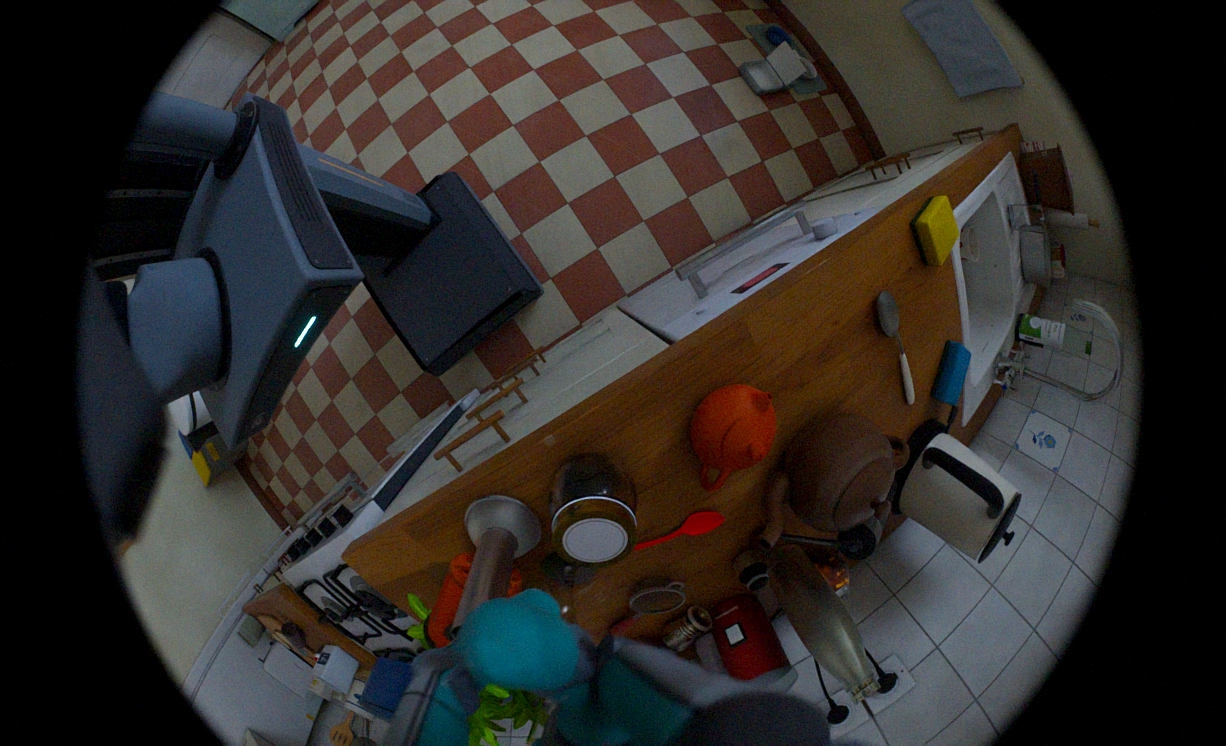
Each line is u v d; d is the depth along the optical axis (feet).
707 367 0.933
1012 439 0.966
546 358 3.177
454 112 2.874
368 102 2.581
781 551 1.164
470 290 2.779
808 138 3.259
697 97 3.063
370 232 1.851
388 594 1.146
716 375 0.942
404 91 2.640
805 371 0.969
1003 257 0.982
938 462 0.834
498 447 1.362
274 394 0.745
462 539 1.047
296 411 3.721
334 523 1.577
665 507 1.066
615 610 1.232
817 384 0.988
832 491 0.757
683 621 1.209
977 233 1.144
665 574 1.177
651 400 0.946
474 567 0.744
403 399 3.851
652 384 0.933
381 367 3.700
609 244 3.563
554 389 1.701
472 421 2.551
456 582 0.782
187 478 2.091
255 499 3.765
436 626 0.741
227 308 0.487
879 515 0.660
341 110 2.518
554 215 3.414
